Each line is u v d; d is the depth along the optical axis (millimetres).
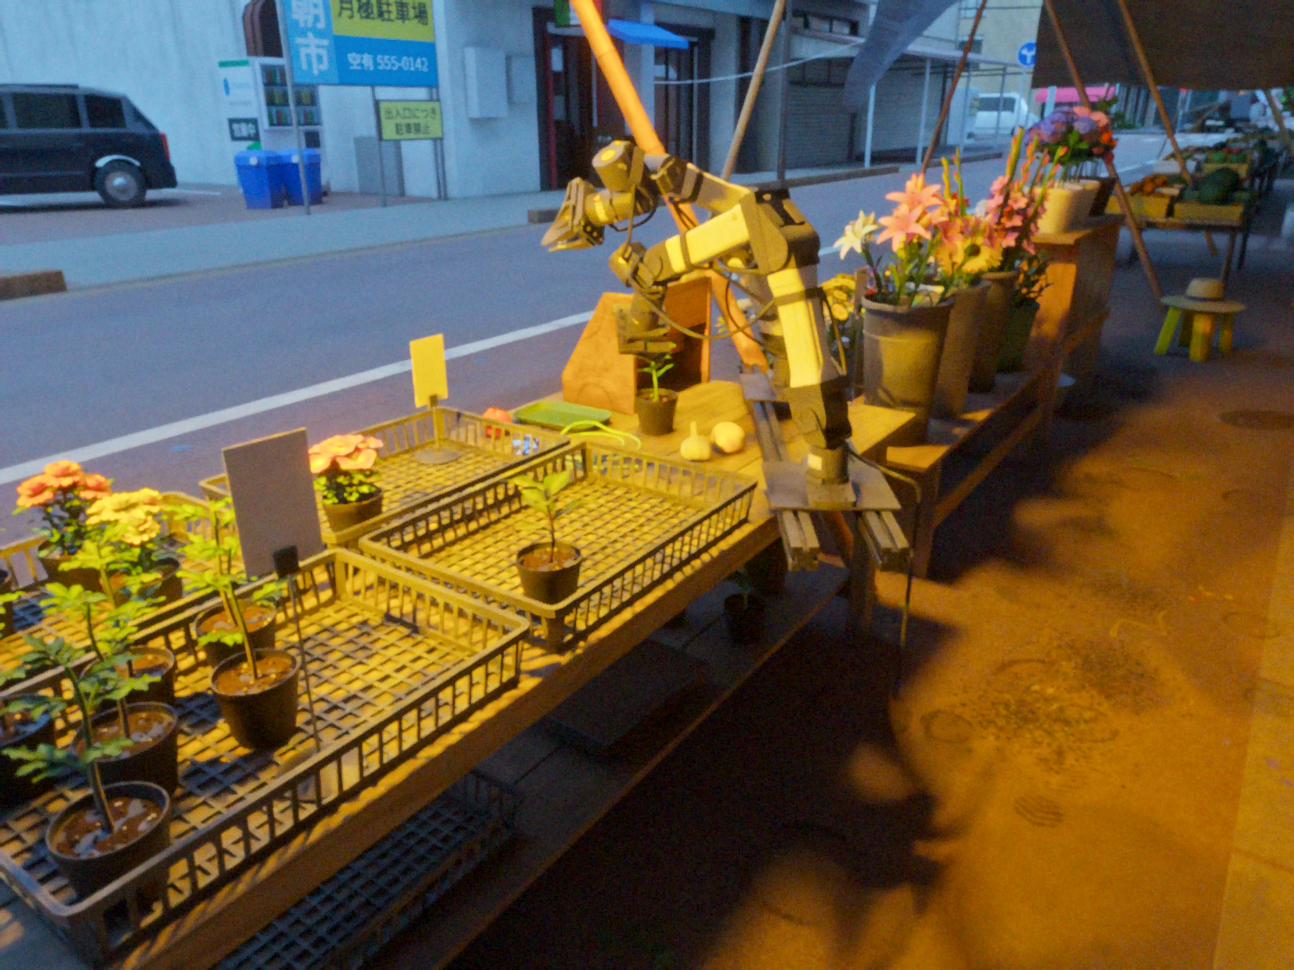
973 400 2705
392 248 8459
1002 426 3176
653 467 1704
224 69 12918
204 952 803
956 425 2490
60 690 1008
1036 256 2922
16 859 813
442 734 972
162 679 944
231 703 913
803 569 2126
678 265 1551
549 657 1109
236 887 781
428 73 12355
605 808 1406
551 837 1343
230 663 973
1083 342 3843
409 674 1070
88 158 11859
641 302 1646
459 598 1104
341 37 11191
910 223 2028
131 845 723
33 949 724
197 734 969
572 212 1623
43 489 1176
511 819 1351
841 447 1447
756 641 1838
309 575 1255
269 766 926
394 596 1253
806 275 1413
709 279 2141
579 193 1619
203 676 1069
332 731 978
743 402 2080
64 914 668
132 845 724
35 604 1233
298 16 10686
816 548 1297
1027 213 2602
